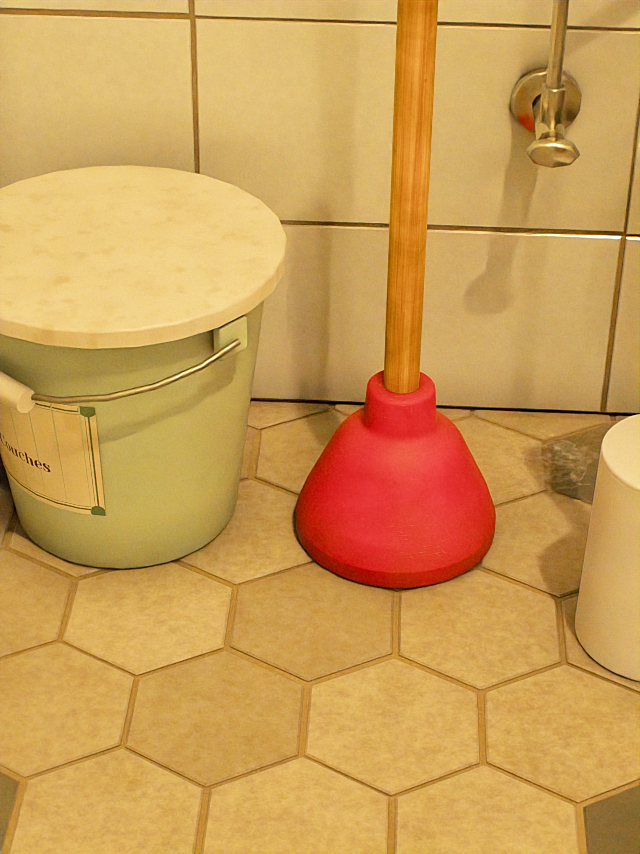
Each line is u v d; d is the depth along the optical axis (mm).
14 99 1222
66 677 1091
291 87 1207
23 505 1181
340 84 1204
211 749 1042
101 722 1059
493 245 1266
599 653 1101
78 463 1117
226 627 1135
